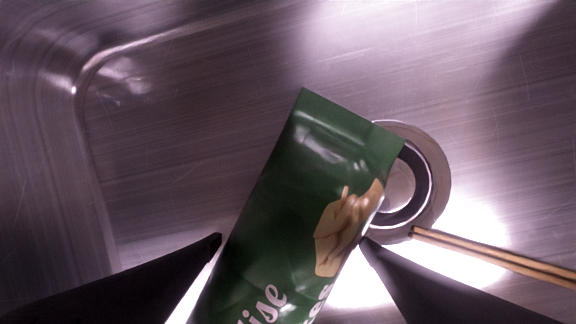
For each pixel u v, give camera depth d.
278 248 0.087
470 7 0.137
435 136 0.143
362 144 0.117
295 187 0.087
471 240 0.146
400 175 0.143
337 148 0.103
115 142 0.159
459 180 0.144
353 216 0.087
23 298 0.114
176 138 0.156
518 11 0.136
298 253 0.086
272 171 0.096
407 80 0.143
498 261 0.140
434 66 0.141
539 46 0.136
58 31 0.130
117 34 0.144
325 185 0.084
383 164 0.114
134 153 0.159
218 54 0.150
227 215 0.156
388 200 0.145
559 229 0.141
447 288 0.065
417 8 0.140
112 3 0.122
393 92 0.144
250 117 0.151
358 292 0.153
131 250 0.163
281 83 0.149
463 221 0.145
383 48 0.143
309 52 0.146
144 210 0.161
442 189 0.144
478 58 0.139
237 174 0.154
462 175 0.144
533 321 0.050
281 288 0.088
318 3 0.144
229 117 0.152
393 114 0.145
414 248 0.149
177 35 0.151
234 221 0.156
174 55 0.153
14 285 0.112
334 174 0.084
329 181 0.084
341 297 0.154
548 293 0.144
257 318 0.089
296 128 0.108
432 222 0.145
